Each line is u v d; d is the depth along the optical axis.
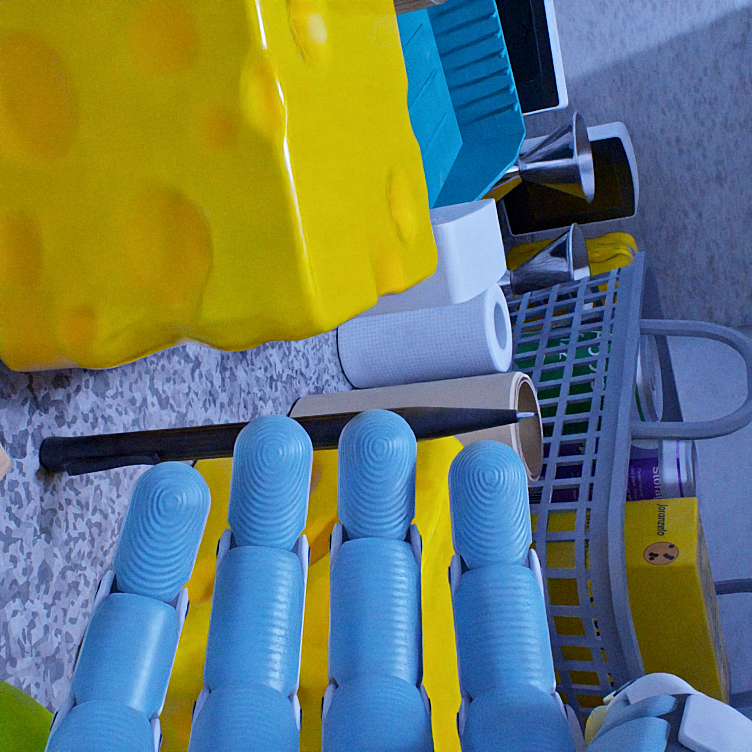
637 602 0.475
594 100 0.869
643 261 0.594
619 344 0.543
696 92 0.845
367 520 0.185
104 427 0.335
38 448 0.306
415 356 0.500
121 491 0.340
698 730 0.101
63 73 0.259
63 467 0.305
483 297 0.490
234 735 0.154
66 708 0.152
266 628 0.170
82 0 0.252
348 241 0.273
